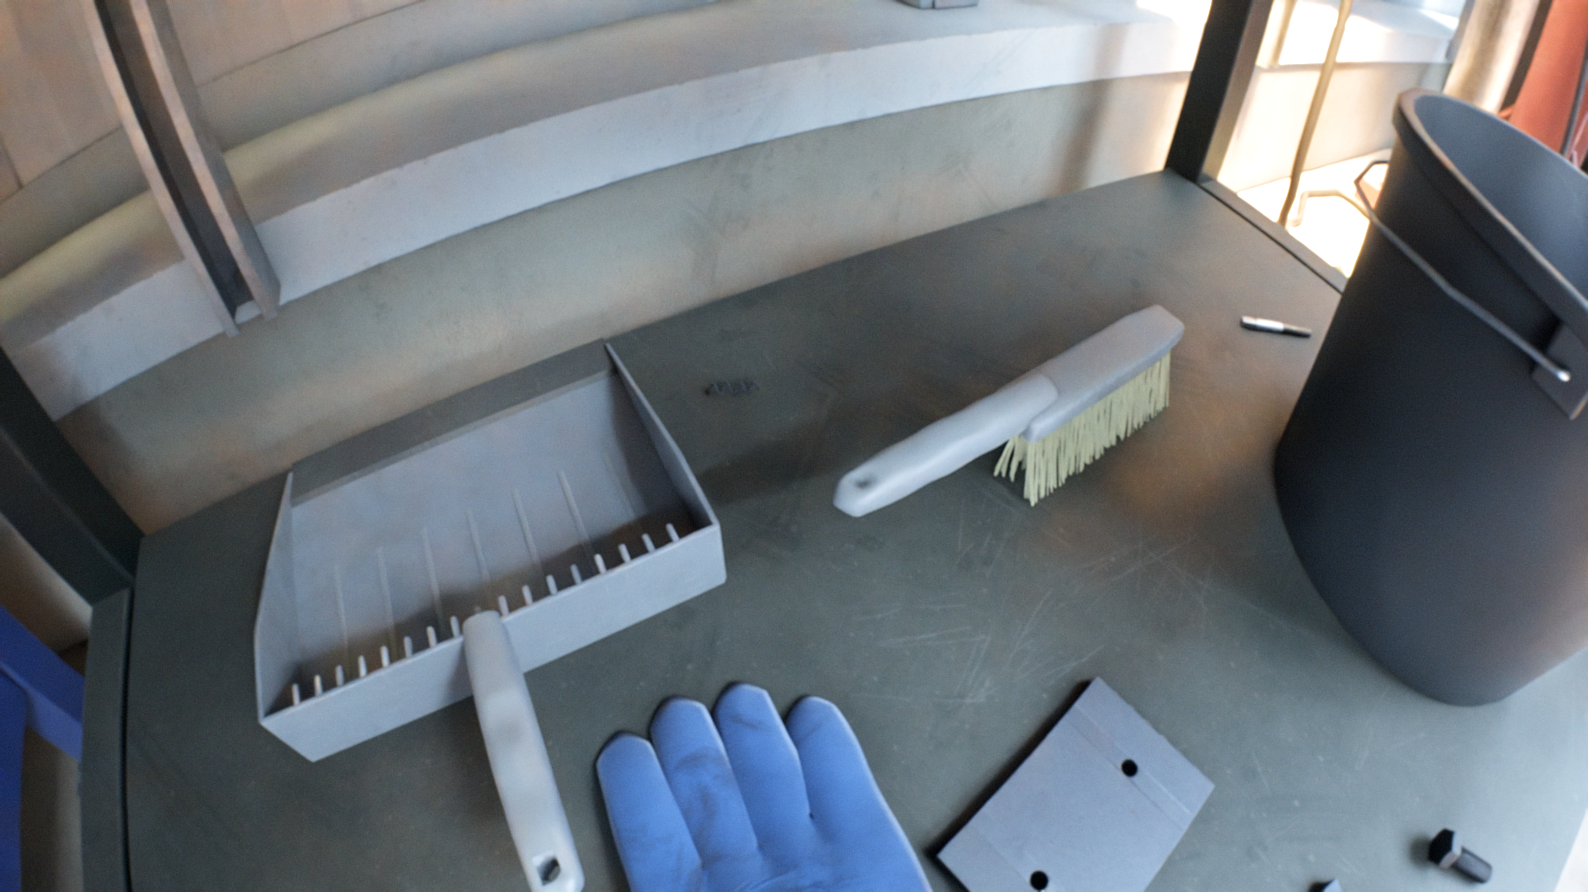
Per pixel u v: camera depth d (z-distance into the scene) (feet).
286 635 1.070
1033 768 0.990
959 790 0.998
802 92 1.853
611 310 2.045
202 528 1.276
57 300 1.221
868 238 2.361
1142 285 1.804
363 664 0.945
